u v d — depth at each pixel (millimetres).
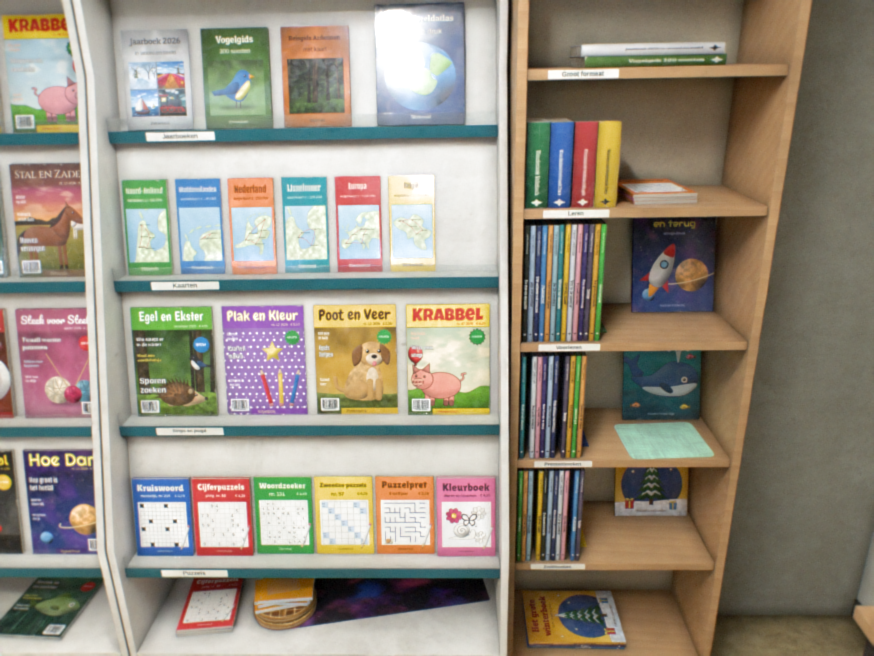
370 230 1782
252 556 1842
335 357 1802
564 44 1756
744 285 1727
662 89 1788
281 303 1790
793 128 1827
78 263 1806
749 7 1682
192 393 1821
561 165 1582
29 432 1792
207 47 1749
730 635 2312
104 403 1724
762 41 1613
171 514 1832
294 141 1760
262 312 1790
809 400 2102
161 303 1799
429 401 1806
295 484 1819
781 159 1544
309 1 1736
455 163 1757
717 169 1855
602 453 1868
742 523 2263
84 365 1813
